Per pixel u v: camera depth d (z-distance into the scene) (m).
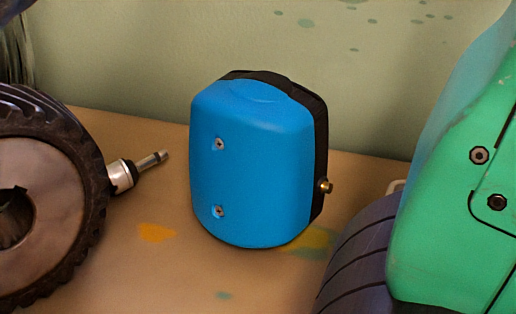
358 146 0.760
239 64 0.752
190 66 0.765
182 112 0.788
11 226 0.594
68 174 0.578
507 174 0.220
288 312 0.614
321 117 0.628
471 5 0.680
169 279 0.637
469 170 0.223
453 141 0.221
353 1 0.702
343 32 0.716
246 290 0.629
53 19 0.777
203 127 0.624
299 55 0.735
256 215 0.629
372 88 0.732
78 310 0.613
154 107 0.793
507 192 0.221
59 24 0.778
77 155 0.578
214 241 0.667
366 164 0.739
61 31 0.781
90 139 0.578
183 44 0.757
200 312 0.613
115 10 0.758
